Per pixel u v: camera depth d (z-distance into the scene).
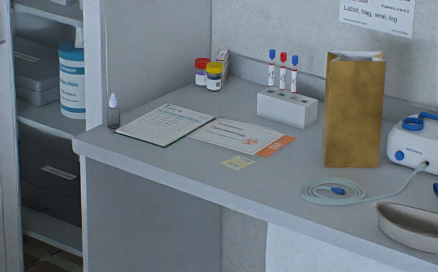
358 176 2.900
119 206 3.271
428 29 3.072
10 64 3.364
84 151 3.066
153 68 3.323
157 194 3.394
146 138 3.059
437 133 2.920
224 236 3.706
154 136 3.071
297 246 2.775
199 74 3.374
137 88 3.289
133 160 2.971
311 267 2.769
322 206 2.759
